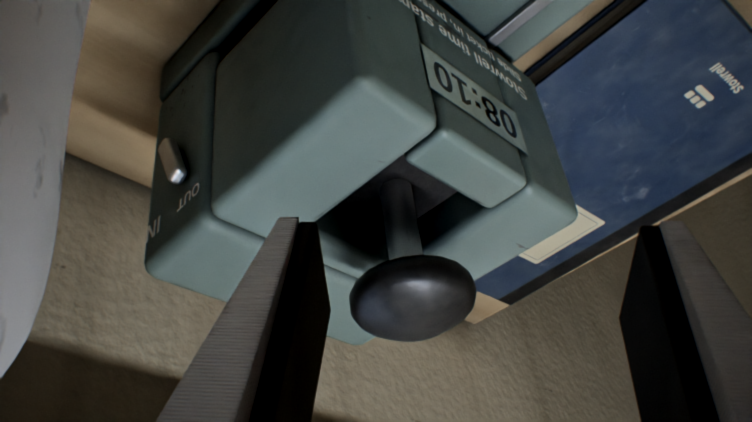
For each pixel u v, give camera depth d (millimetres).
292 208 320
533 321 864
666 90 476
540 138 366
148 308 482
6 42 134
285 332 65
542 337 859
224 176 320
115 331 456
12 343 131
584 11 440
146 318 477
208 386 58
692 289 63
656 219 598
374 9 300
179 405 56
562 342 890
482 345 755
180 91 400
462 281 296
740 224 1261
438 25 343
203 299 520
